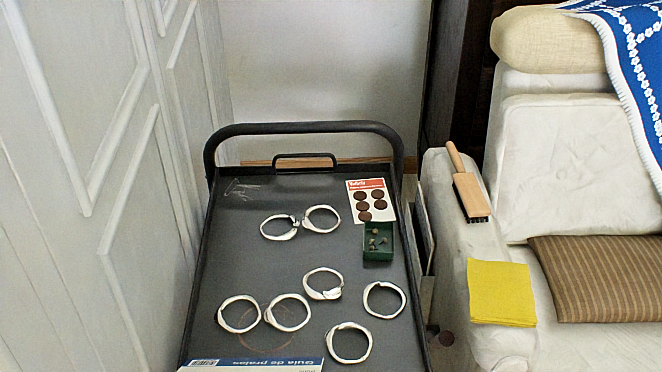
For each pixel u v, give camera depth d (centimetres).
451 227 110.9
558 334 108.7
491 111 124.6
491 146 125.3
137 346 81.4
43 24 58.4
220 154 156.3
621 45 104.2
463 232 108.1
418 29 171.7
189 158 117.3
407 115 190.5
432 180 123.4
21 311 52.5
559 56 107.5
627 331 109.5
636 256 113.4
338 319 95.3
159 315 96.5
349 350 90.8
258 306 96.4
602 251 115.0
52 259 59.3
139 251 86.9
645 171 115.1
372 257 104.7
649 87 107.8
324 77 180.6
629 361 104.2
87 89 69.1
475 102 140.7
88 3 70.2
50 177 58.9
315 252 106.8
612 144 111.8
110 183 75.7
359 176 123.6
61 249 60.9
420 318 92.4
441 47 158.0
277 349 91.0
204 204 136.7
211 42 152.2
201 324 94.8
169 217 104.7
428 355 88.4
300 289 100.2
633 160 113.7
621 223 121.0
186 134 114.1
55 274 59.4
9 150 51.3
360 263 104.7
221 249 107.6
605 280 109.2
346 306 97.3
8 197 50.9
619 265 111.7
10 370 48.0
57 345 59.3
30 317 54.1
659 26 103.5
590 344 106.9
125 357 79.5
